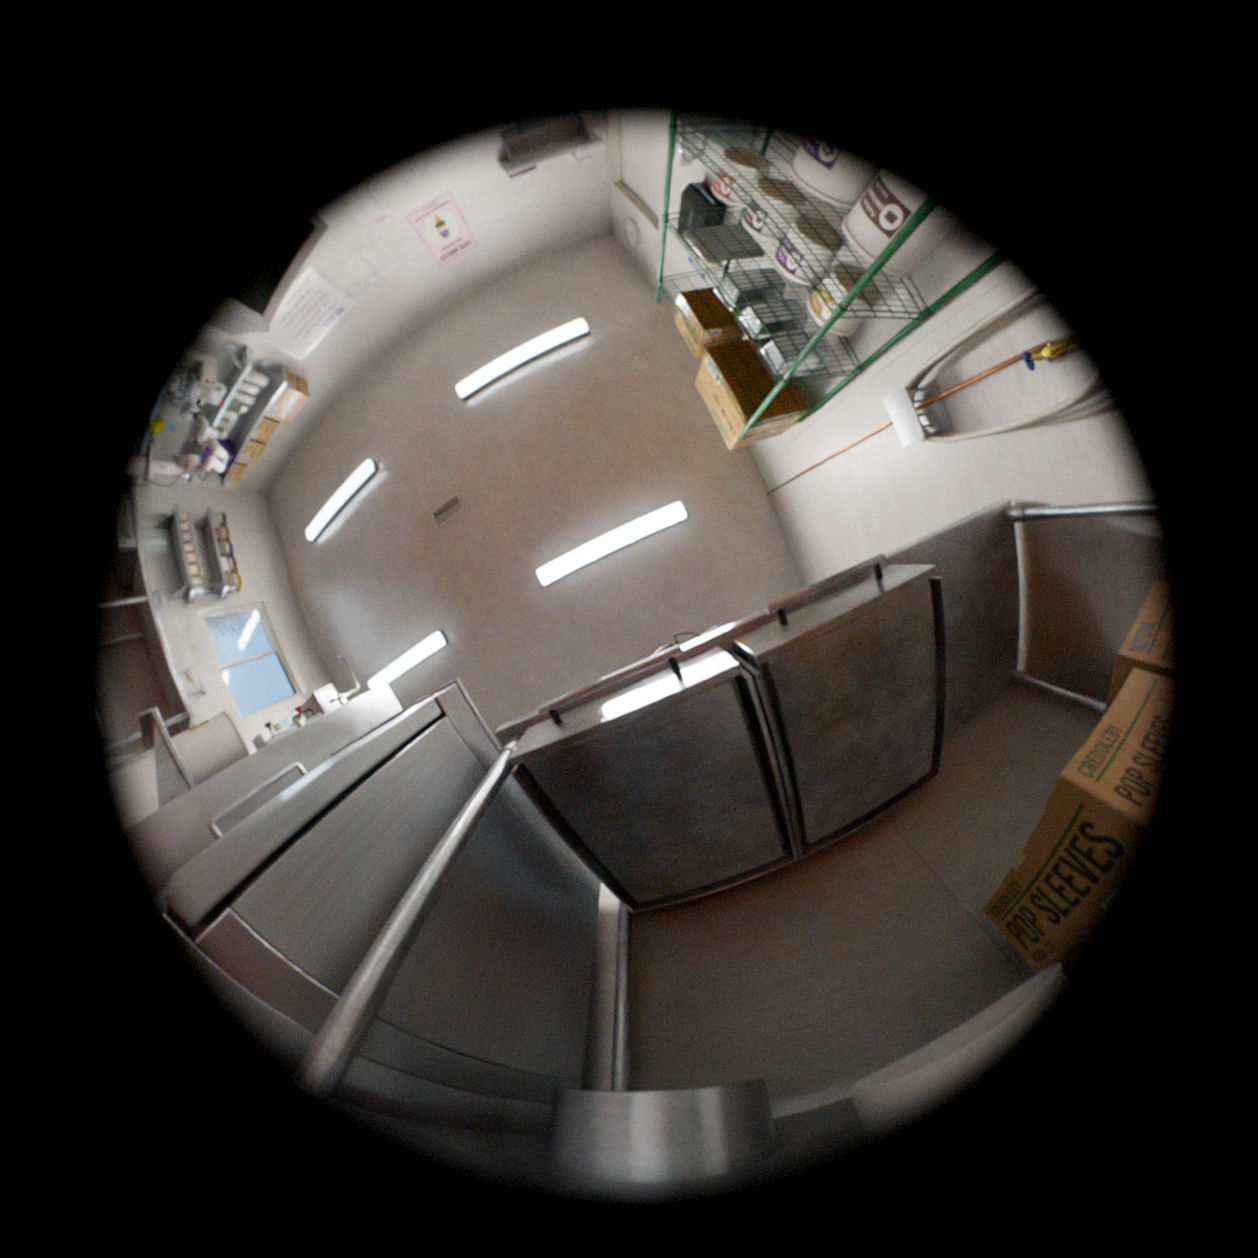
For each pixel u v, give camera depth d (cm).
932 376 47.7
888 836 55.1
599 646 235.8
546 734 52.9
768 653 44.1
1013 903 14.5
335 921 17.3
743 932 53.2
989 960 17.4
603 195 82.3
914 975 24.9
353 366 138.8
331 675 244.4
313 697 91.8
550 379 174.8
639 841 56.2
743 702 55.5
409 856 32.3
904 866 45.7
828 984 33.0
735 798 53.0
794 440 140.0
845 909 45.8
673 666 52.1
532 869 56.6
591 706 56.7
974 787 48.0
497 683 244.8
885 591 41.1
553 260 133.1
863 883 48.7
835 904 48.2
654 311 155.4
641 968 53.1
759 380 105.5
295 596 216.0
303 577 212.1
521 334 159.6
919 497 82.1
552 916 52.9
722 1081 23.0
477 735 62.1
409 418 176.4
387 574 216.2
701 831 55.5
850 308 41.2
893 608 42.5
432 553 212.8
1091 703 29.2
